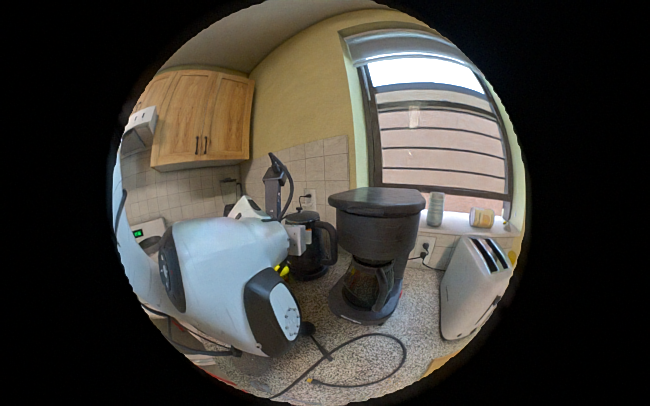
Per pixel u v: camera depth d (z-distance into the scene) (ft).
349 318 0.742
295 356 0.455
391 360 0.313
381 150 1.887
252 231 0.438
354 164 1.594
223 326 0.168
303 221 1.300
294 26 1.224
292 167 2.219
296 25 1.192
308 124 1.893
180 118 1.309
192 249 0.187
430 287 0.886
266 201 0.783
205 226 0.263
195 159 1.821
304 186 2.124
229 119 2.261
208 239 0.241
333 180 1.794
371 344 0.512
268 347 0.200
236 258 0.292
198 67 1.367
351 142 1.559
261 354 0.186
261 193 2.982
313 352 0.499
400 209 0.510
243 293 0.259
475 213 0.835
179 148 1.490
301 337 0.633
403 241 0.566
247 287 0.277
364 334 0.607
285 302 0.349
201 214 2.733
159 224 1.544
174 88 0.816
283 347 0.224
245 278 0.299
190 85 1.146
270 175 0.799
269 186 0.784
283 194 2.477
